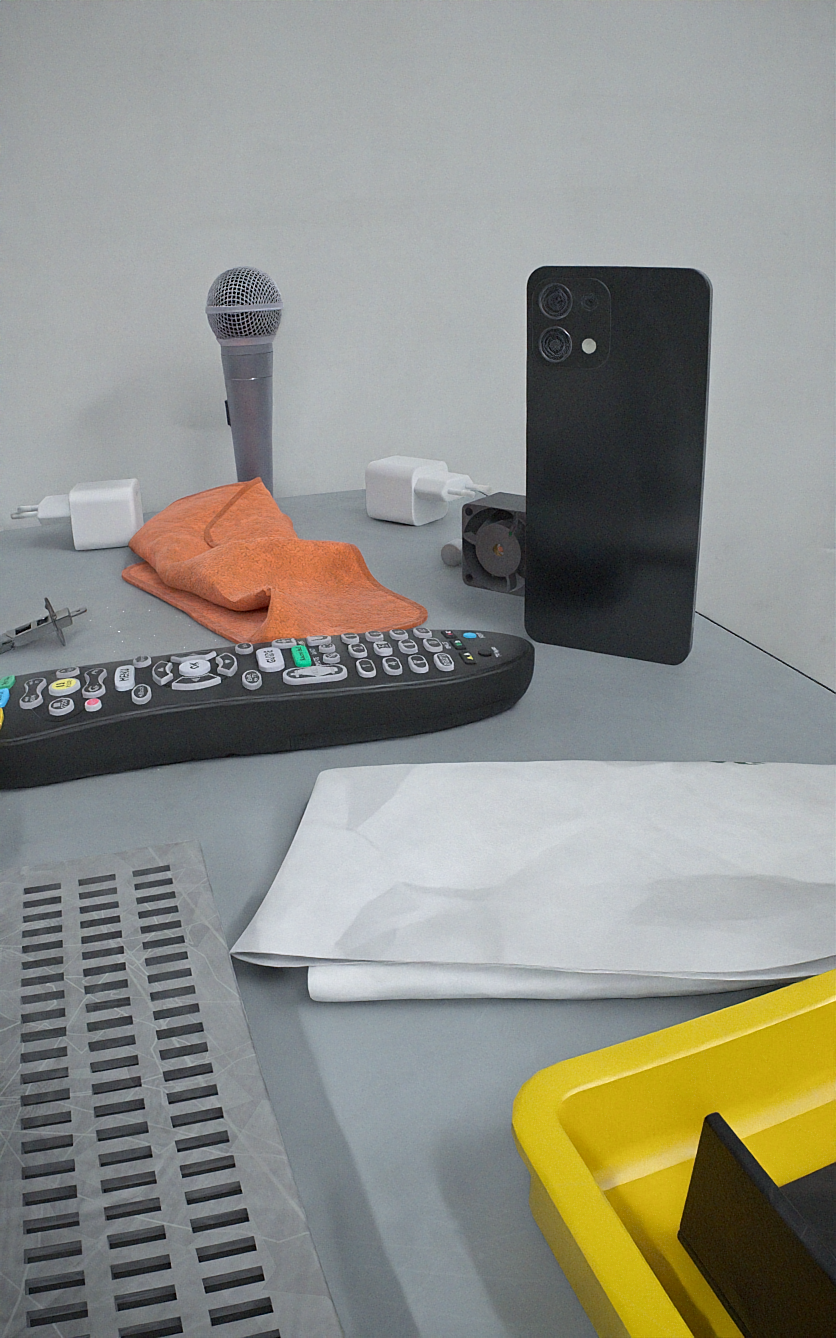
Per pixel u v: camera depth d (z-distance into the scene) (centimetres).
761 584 91.7
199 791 32.2
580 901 24.1
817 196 79.7
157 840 29.4
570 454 40.2
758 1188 13.0
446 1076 20.3
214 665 35.1
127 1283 12.3
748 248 79.3
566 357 38.7
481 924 23.3
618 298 37.0
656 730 35.5
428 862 26.1
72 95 59.6
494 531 49.5
